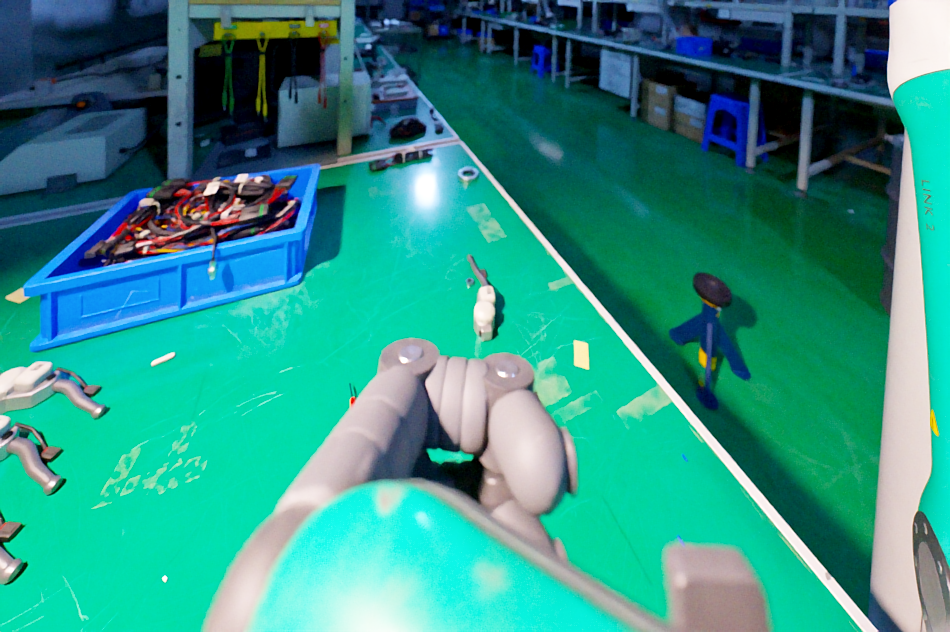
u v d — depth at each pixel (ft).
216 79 3.753
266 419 1.308
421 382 0.367
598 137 9.711
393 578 0.173
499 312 1.773
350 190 2.790
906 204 1.272
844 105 13.448
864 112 12.670
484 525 0.193
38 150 2.631
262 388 1.407
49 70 10.438
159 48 5.931
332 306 1.777
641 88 11.491
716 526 1.079
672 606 0.175
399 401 0.332
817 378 3.691
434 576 0.171
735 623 0.168
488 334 1.618
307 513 0.231
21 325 1.630
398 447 0.298
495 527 0.194
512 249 2.208
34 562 0.972
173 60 2.761
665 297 4.624
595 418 1.343
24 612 0.895
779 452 3.078
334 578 0.180
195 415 1.313
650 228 5.985
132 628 0.878
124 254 1.655
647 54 10.656
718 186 7.386
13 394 1.311
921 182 0.736
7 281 1.861
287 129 3.412
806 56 9.092
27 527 1.034
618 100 13.165
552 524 1.072
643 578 0.978
